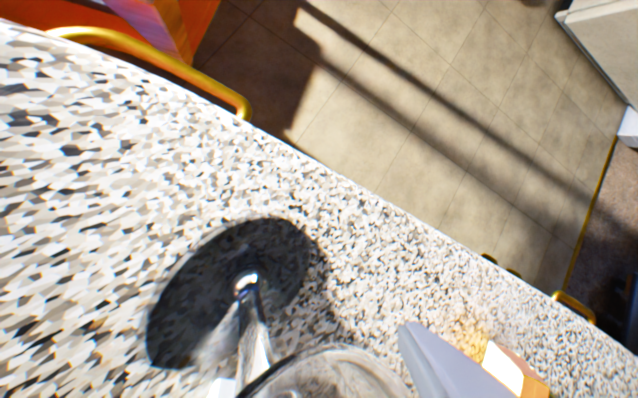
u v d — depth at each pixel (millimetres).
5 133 153
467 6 1422
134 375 169
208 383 180
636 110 2009
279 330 193
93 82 159
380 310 224
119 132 162
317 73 1085
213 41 942
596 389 338
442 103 1341
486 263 276
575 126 1793
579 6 1602
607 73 1778
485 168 1453
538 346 301
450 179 1353
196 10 803
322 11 1099
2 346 156
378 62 1198
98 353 165
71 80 157
